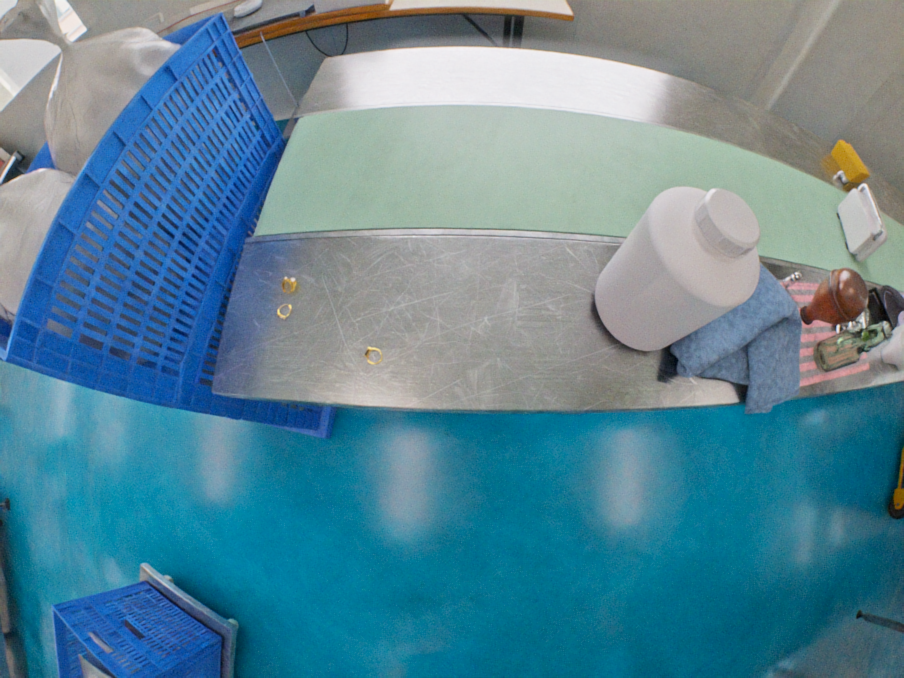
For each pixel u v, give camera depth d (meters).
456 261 0.481
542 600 0.965
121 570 0.915
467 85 0.610
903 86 0.576
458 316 0.456
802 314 0.440
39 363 0.210
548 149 0.546
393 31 1.249
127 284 0.352
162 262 0.416
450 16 1.180
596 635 0.908
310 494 1.085
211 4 0.692
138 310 0.406
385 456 1.128
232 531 1.030
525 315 0.455
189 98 0.397
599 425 1.148
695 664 0.810
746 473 1.062
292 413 0.911
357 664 0.882
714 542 0.988
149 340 0.442
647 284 0.319
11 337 0.166
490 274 0.474
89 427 1.127
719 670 0.776
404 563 1.015
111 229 0.325
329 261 0.485
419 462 1.122
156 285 0.410
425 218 0.502
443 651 0.908
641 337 0.390
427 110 0.582
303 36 1.211
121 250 0.352
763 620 0.832
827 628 0.718
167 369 0.484
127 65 0.256
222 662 0.725
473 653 0.905
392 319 0.456
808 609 0.796
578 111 0.584
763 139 0.596
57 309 0.258
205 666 0.662
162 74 0.298
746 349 0.417
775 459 1.068
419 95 0.601
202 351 0.537
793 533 0.952
